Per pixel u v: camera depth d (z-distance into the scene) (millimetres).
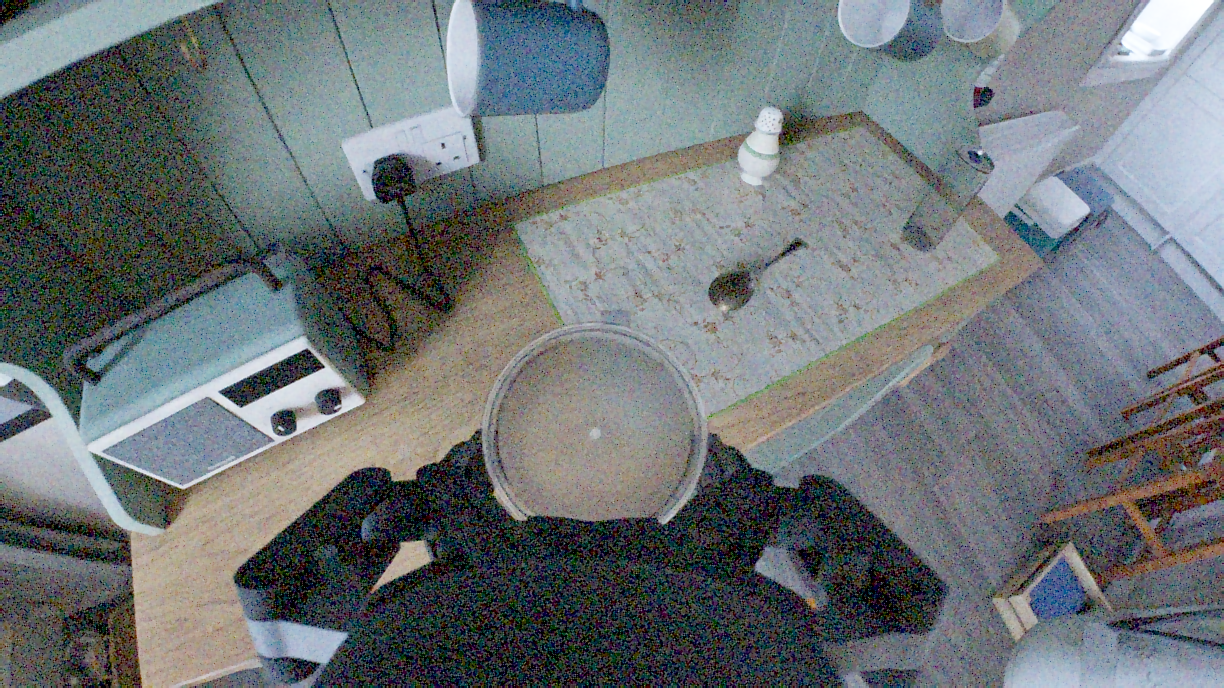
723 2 499
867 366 503
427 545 122
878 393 1010
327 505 100
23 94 235
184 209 396
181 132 339
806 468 1332
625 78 543
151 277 427
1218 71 1385
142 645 315
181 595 345
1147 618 179
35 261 299
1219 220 1613
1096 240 1988
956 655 1034
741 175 657
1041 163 1285
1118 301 1757
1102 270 1864
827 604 81
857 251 594
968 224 643
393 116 449
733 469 134
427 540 123
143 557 358
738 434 459
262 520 392
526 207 613
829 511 104
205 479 407
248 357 326
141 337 324
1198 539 926
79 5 126
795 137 726
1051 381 1504
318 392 392
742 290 525
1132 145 1907
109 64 262
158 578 350
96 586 778
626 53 513
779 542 121
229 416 347
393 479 424
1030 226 1652
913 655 70
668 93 591
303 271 375
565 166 622
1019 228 1706
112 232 364
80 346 268
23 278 282
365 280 536
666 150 680
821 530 117
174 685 303
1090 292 1773
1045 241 1612
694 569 75
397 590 75
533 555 76
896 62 678
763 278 561
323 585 81
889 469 1329
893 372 745
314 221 500
